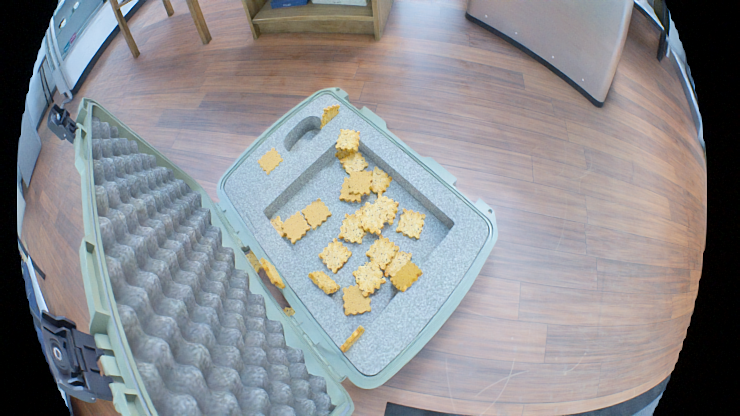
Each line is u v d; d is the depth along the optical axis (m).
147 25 1.379
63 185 0.851
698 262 0.382
